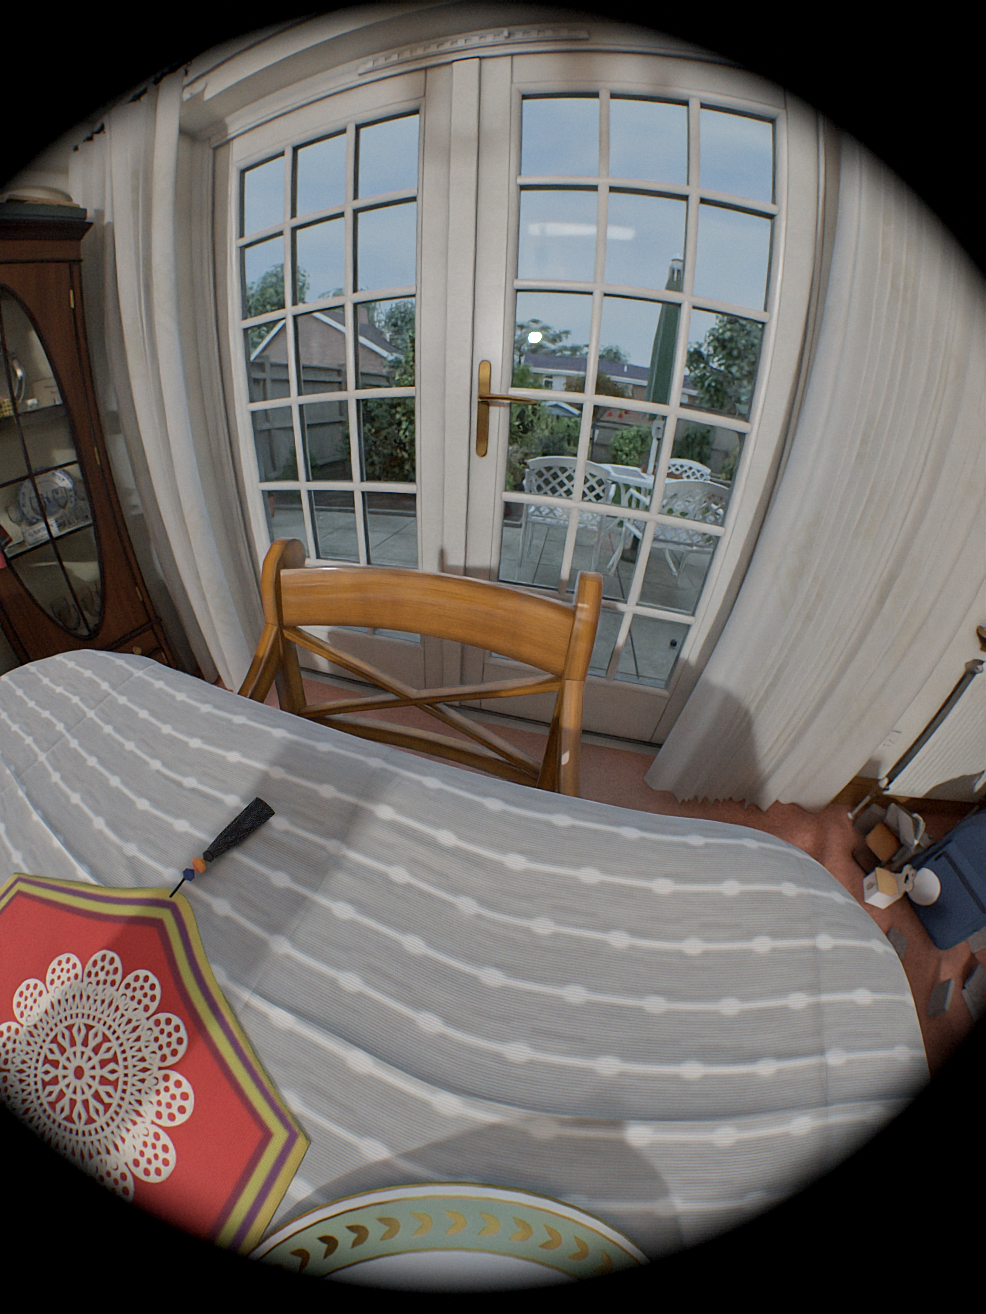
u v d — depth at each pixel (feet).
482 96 1.397
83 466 2.543
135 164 1.407
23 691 1.117
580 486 3.106
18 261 1.206
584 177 1.696
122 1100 0.284
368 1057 0.451
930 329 0.960
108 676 1.226
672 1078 0.391
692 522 2.954
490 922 0.670
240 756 0.973
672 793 3.649
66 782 0.829
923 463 1.403
